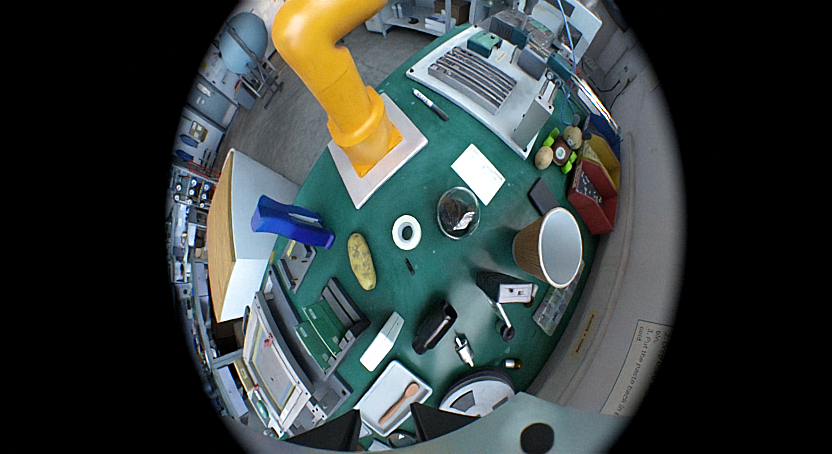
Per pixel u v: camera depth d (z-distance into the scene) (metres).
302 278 0.298
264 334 0.235
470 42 0.326
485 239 0.286
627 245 0.156
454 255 0.286
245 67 0.858
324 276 0.300
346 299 0.272
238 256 0.352
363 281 0.256
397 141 0.311
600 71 0.389
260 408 0.181
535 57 0.268
